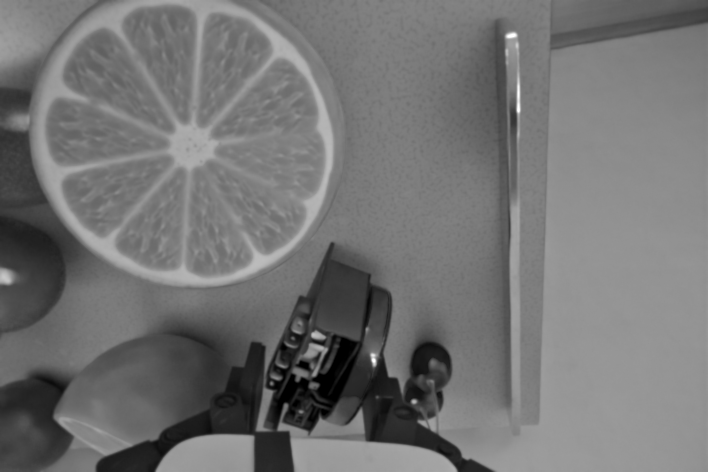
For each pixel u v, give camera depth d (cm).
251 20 14.7
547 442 34.3
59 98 14.7
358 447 17.1
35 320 24.8
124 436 22.9
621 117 69.9
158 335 27.9
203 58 14.9
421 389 28.3
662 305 41.8
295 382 26.4
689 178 55.4
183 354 26.2
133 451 17.8
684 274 44.1
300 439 17.2
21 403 30.9
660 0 97.8
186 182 15.8
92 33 14.4
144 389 24.0
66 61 14.5
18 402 30.8
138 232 16.1
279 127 15.7
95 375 24.8
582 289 45.1
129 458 17.5
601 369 38.0
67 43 14.4
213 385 25.8
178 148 15.5
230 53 14.9
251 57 15.0
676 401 34.8
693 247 46.6
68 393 25.0
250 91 15.3
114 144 15.2
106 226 15.9
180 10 14.4
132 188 15.7
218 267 16.7
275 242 16.7
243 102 15.3
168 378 24.7
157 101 15.0
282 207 16.4
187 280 16.7
